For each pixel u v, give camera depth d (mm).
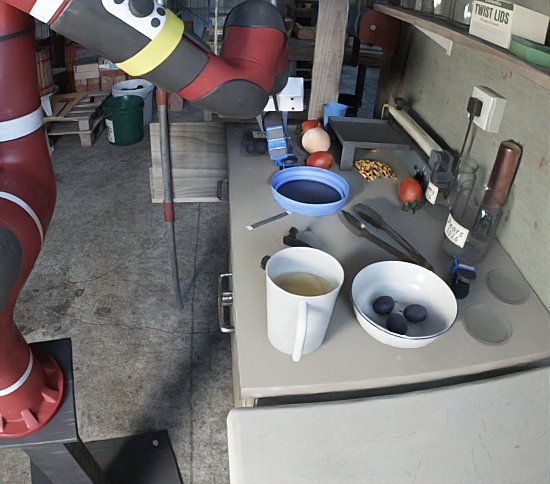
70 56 3970
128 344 1663
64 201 2498
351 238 871
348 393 622
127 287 1932
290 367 605
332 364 613
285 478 463
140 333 1717
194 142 1435
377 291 720
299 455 490
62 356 745
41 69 2751
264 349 630
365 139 1124
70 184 2672
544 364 678
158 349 1659
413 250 828
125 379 1523
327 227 897
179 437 1349
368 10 1236
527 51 490
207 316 1828
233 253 809
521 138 792
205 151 1461
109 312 1795
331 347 639
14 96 504
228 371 1602
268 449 496
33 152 572
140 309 1828
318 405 556
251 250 819
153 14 406
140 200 2544
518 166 813
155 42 417
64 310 1774
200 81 481
